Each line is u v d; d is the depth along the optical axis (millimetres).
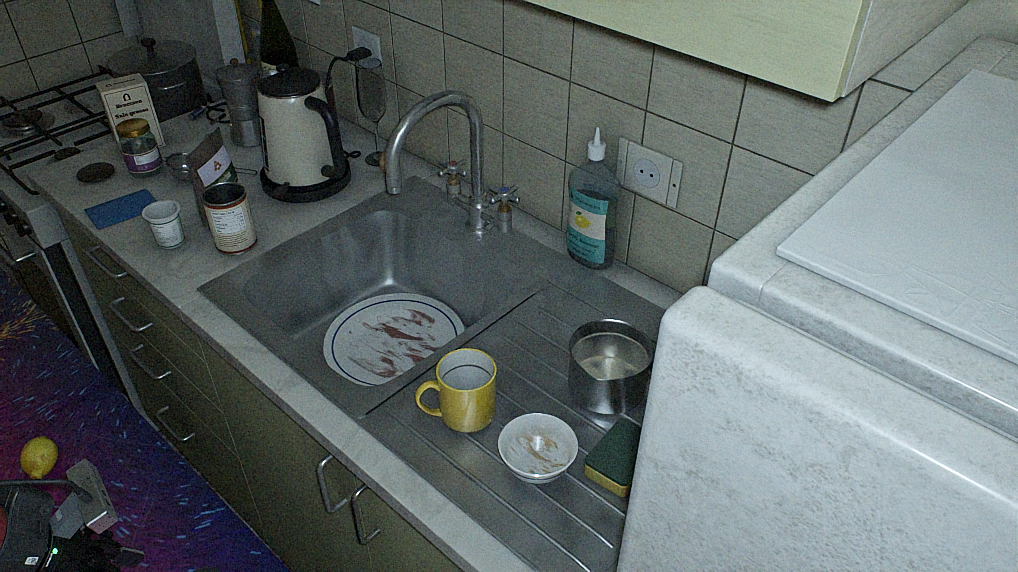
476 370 1104
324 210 1517
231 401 1446
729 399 479
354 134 1749
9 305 1558
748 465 495
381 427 1100
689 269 1289
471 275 1433
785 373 447
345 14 1611
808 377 443
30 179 1615
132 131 1541
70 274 1817
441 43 1448
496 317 1274
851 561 472
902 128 660
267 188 1540
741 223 1173
